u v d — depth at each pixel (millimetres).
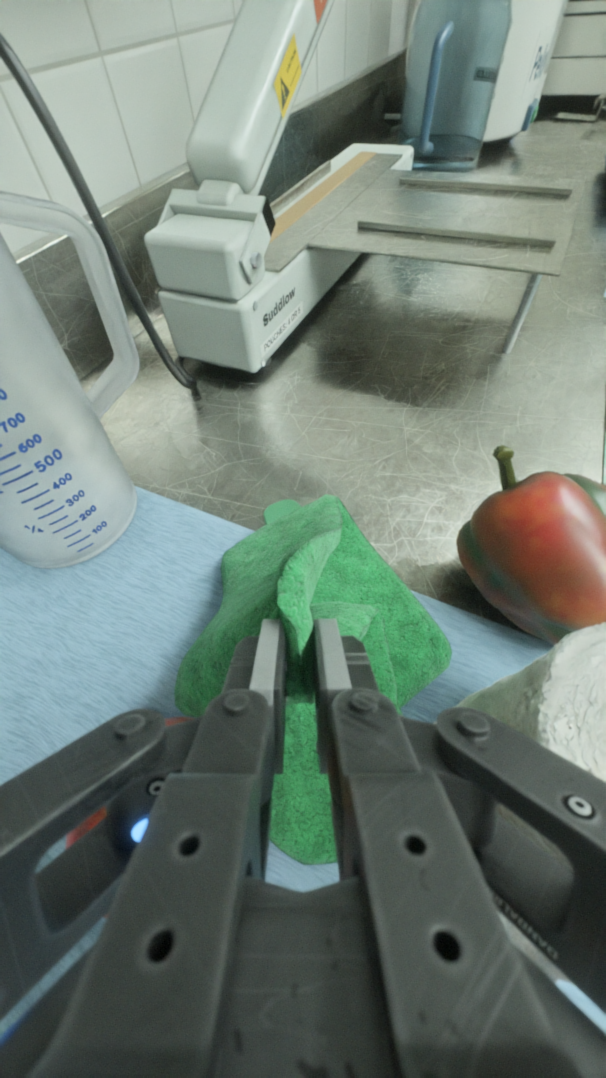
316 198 409
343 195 412
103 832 70
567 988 141
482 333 378
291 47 277
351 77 632
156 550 260
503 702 114
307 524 206
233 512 275
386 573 222
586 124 749
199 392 355
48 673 219
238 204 288
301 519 214
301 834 164
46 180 315
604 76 771
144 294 407
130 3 326
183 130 410
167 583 246
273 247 349
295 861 166
